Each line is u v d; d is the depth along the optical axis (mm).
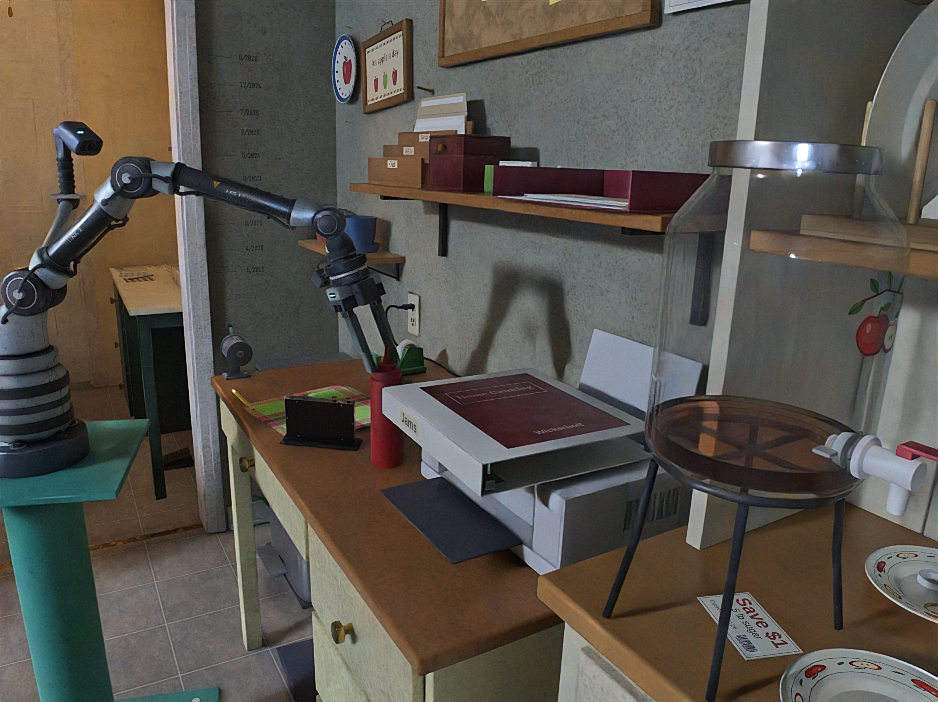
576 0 1162
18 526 1122
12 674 1636
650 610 625
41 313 1091
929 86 533
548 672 841
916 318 748
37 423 1086
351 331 1094
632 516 865
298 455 1197
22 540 1129
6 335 1054
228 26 1999
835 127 677
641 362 1063
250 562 1720
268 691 1643
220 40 1997
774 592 655
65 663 1202
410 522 925
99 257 3637
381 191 1469
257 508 2410
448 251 1681
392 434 1142
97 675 1255
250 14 2021
